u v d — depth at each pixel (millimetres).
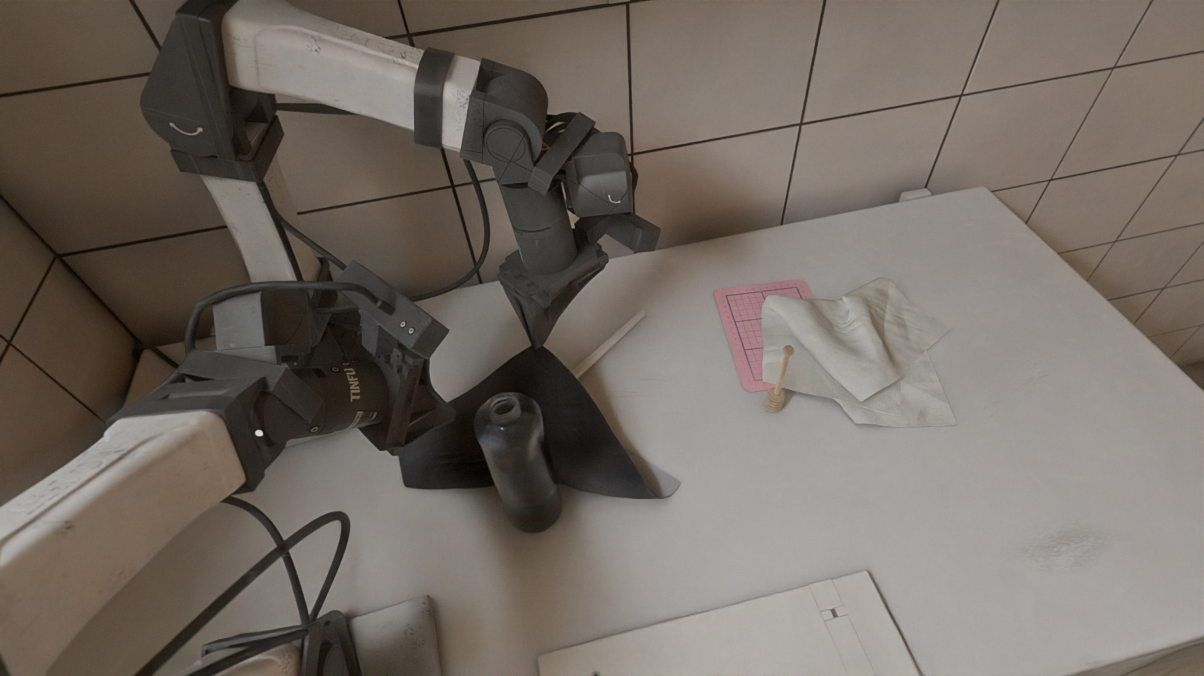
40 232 774
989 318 833
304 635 436
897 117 934
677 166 911
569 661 581
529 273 643
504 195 579
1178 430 711
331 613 606
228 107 498
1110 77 969
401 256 919
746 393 776
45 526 274
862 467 702
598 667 576
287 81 494
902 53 857
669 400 775
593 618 613
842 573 628
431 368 830
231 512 709
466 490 710
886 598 610
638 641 589
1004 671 564
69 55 645
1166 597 597
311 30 480
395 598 636
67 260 809
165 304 890
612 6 729
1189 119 1075
